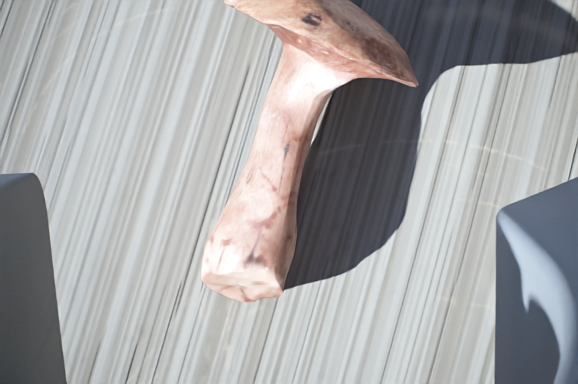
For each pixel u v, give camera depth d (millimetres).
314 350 252
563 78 275
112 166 243
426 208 262
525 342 60
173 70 248
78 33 243
